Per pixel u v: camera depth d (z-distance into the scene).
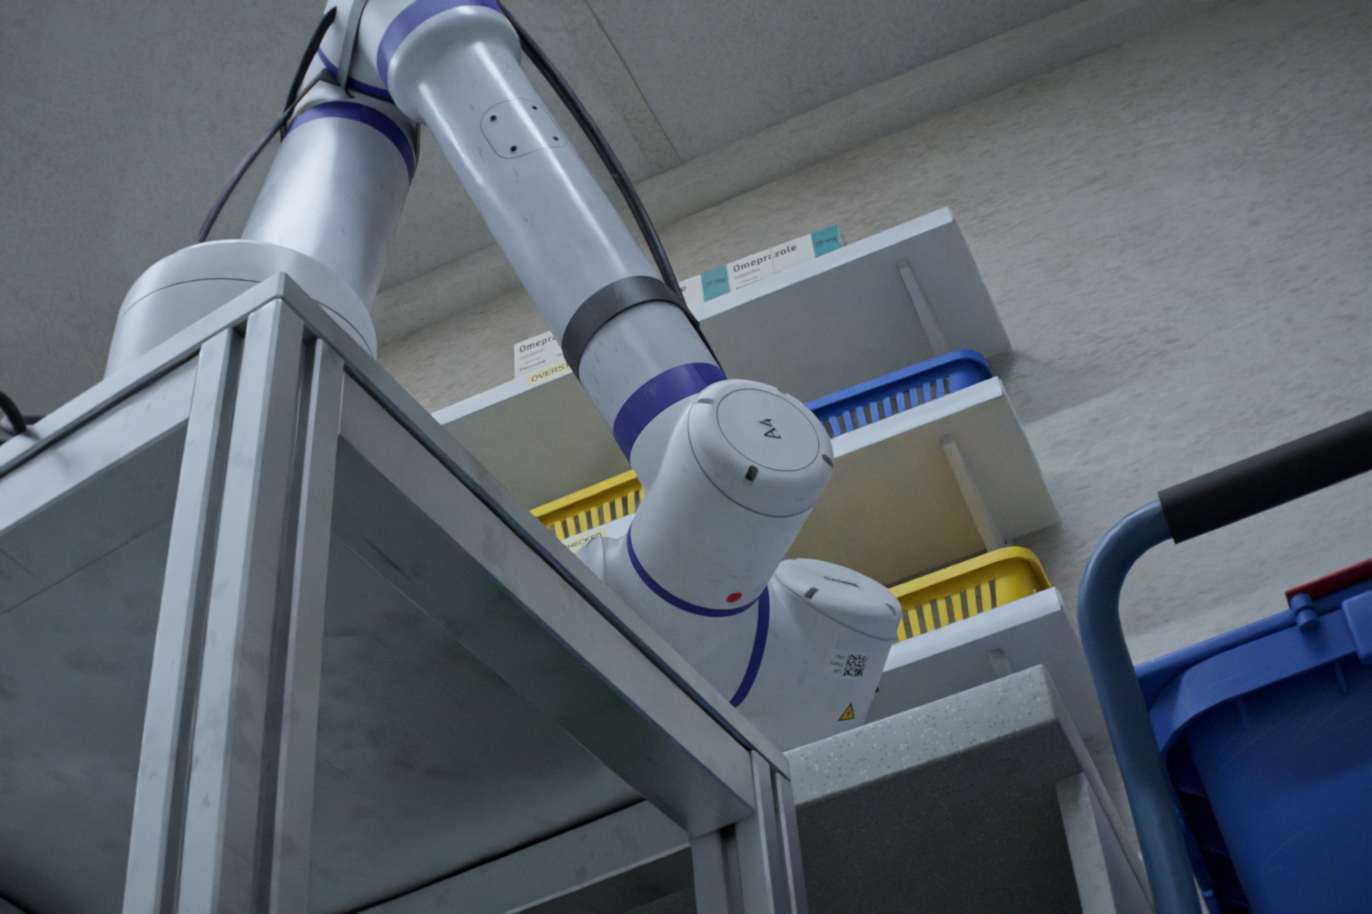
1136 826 0.851
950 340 2.010
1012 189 2.208
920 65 2.361
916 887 1.062
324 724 0.845
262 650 0.557
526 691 0.774
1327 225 1.941
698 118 2.403
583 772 0.885
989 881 1.064
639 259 1.274
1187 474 1.823
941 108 2.353
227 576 0.571
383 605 0.786
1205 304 1.953
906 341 2.007
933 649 1.552
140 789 0.532
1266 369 1.858
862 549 1.852
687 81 2.359
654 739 0.804
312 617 0.590
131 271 2.515
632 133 2.407
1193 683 0.942
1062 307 2.047
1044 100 2.286
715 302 1.965
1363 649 0.893
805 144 2.383
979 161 2.267
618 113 2.389
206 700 0.539
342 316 1.013
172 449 0.658
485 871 0.931
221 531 0.588
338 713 0.839
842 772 0.991
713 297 2.051
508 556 0.740
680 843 0.872
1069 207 2.144
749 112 2.401
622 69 2.333
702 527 1.153
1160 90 2.202
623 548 1.230
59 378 2.648
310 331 0.673
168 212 2.447
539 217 1.290
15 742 0.844
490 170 1.327
